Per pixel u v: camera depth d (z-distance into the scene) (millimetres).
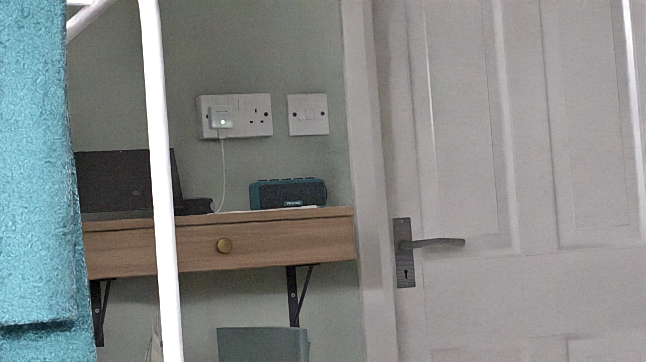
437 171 3377
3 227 1237
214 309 3095
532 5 3485
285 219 2959
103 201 2889
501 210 3428
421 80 3387
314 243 2967
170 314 1229
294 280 3153
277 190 3063
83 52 3044
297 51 3198
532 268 3434
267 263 2931
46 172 1244
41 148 1243
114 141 3051
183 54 3114
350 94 3212
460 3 3427
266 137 3160
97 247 2823
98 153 2935
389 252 3220
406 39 3374
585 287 3476
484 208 3409
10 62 1246
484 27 3446
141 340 3039
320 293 3174
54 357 1268
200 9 3133
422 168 3375
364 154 3213
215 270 2911
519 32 3469
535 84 3472
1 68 1244
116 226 2837
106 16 3065
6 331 1266
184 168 3096
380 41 3350
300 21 3205
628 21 3573
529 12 3481
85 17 1458
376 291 3198
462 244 3315
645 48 3577
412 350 3320
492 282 3398
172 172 2962
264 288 3134
